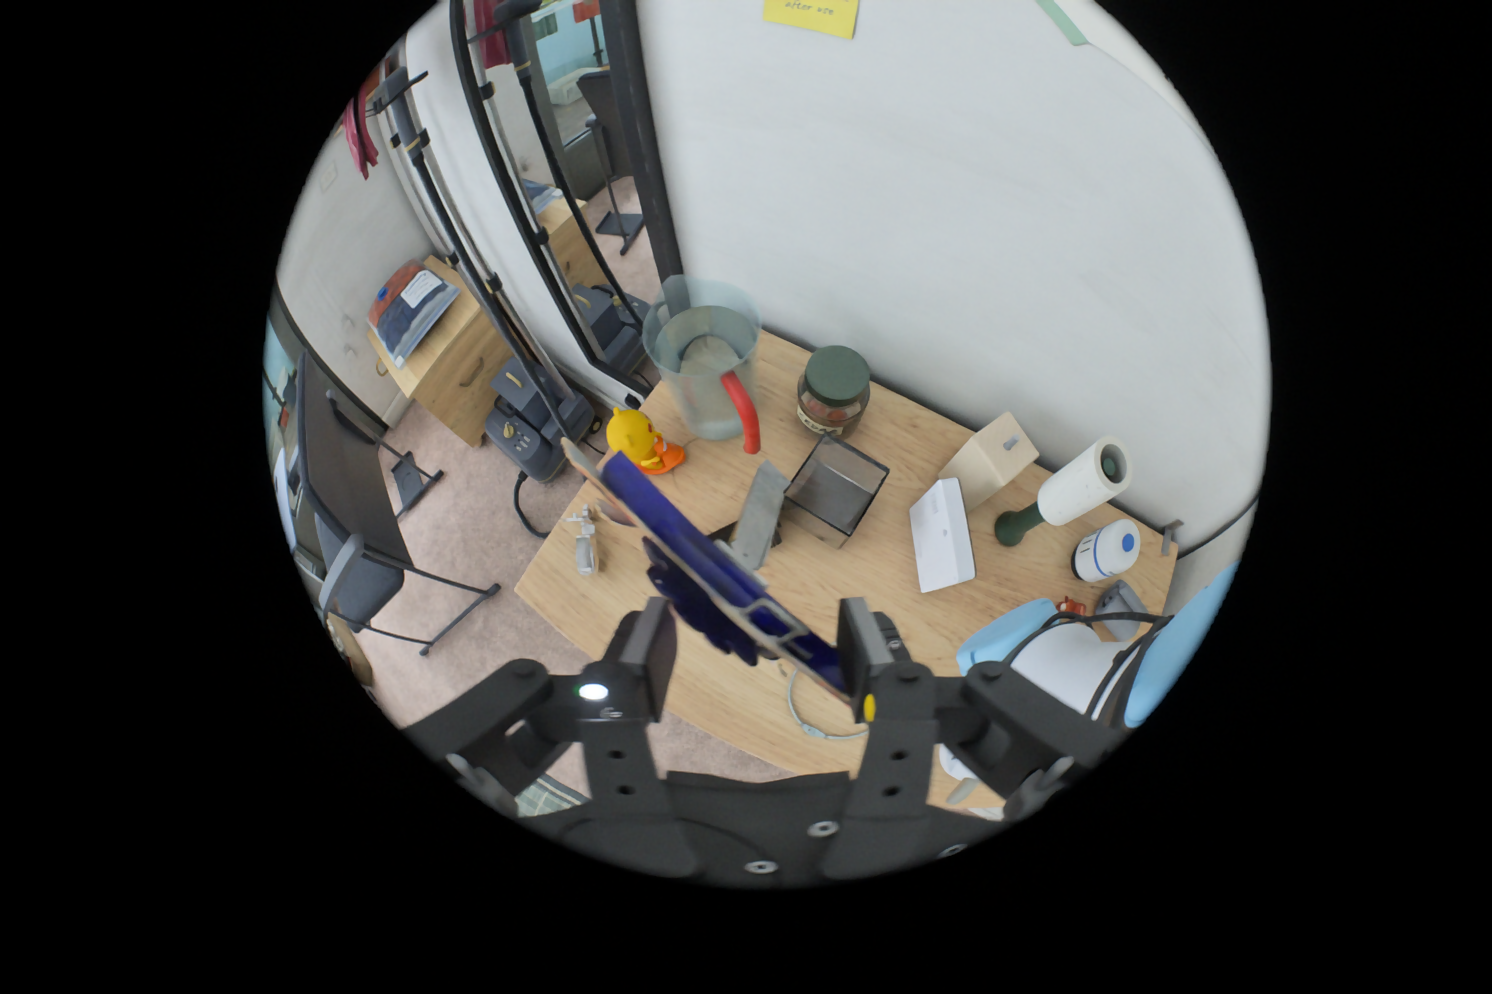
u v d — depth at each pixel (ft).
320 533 2.448
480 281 2.377
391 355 3.303
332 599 1.603
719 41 0.989
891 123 0.988
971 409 1.730
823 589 1.449
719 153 1.372
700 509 1.602
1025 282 1.136
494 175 2.065
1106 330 1.053
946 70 0.778
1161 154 0.543
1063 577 1.391
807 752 1.131
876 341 1.741
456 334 3.739
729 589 0.371
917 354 1.666
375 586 2.388
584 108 1.382
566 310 3.185
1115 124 0.595
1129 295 0.913
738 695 1.256
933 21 0.679
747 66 1.033
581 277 2.600
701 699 1.245
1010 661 0.718
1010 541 1.458
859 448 1.715
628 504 0.375
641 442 1.425
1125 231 0.791
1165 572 1.289
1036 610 0.841
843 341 1.857
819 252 1.526
